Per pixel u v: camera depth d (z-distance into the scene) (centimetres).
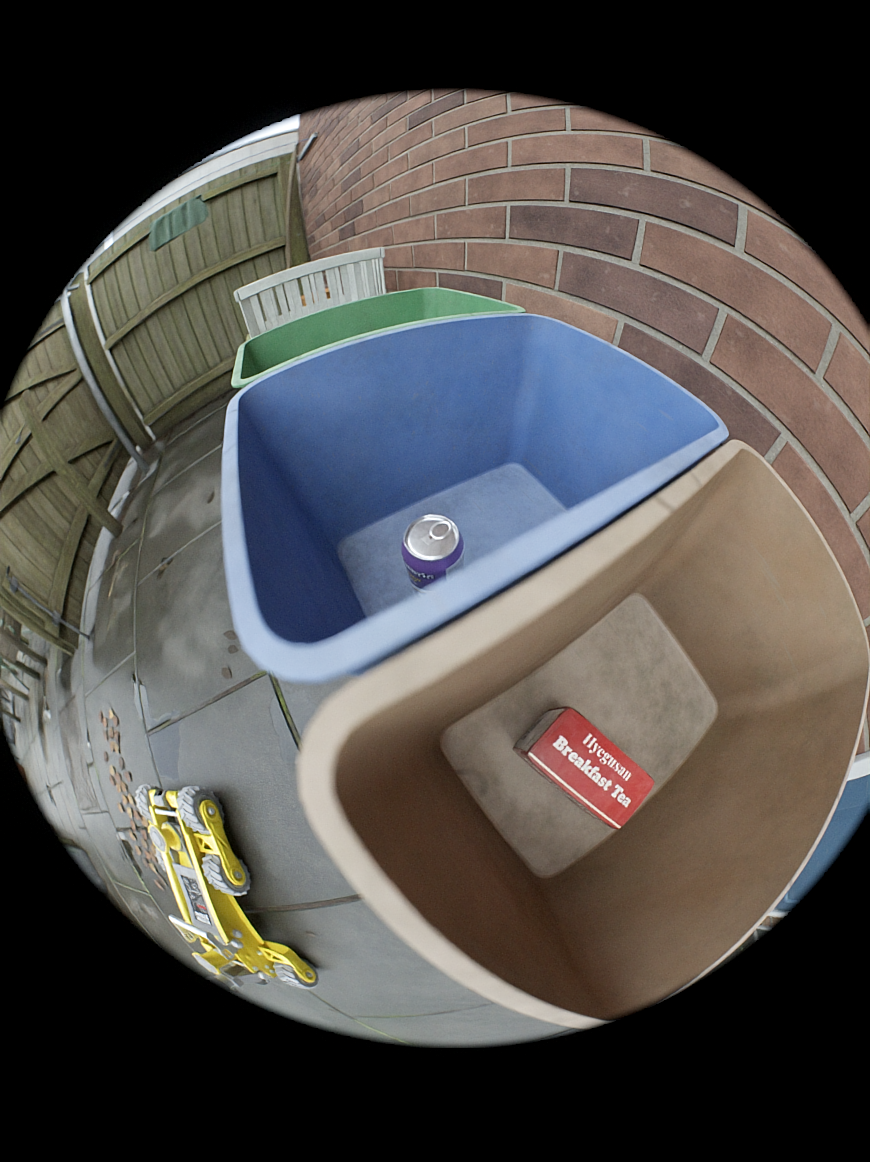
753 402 15.5
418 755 19.0
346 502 38.6
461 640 9.3
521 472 50.0
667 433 24.5
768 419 14.8
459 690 13.4
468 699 18.9
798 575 15.3
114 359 60.6
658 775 25.9
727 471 18.6
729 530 22.3
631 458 30.5
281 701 59.0
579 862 20.8
